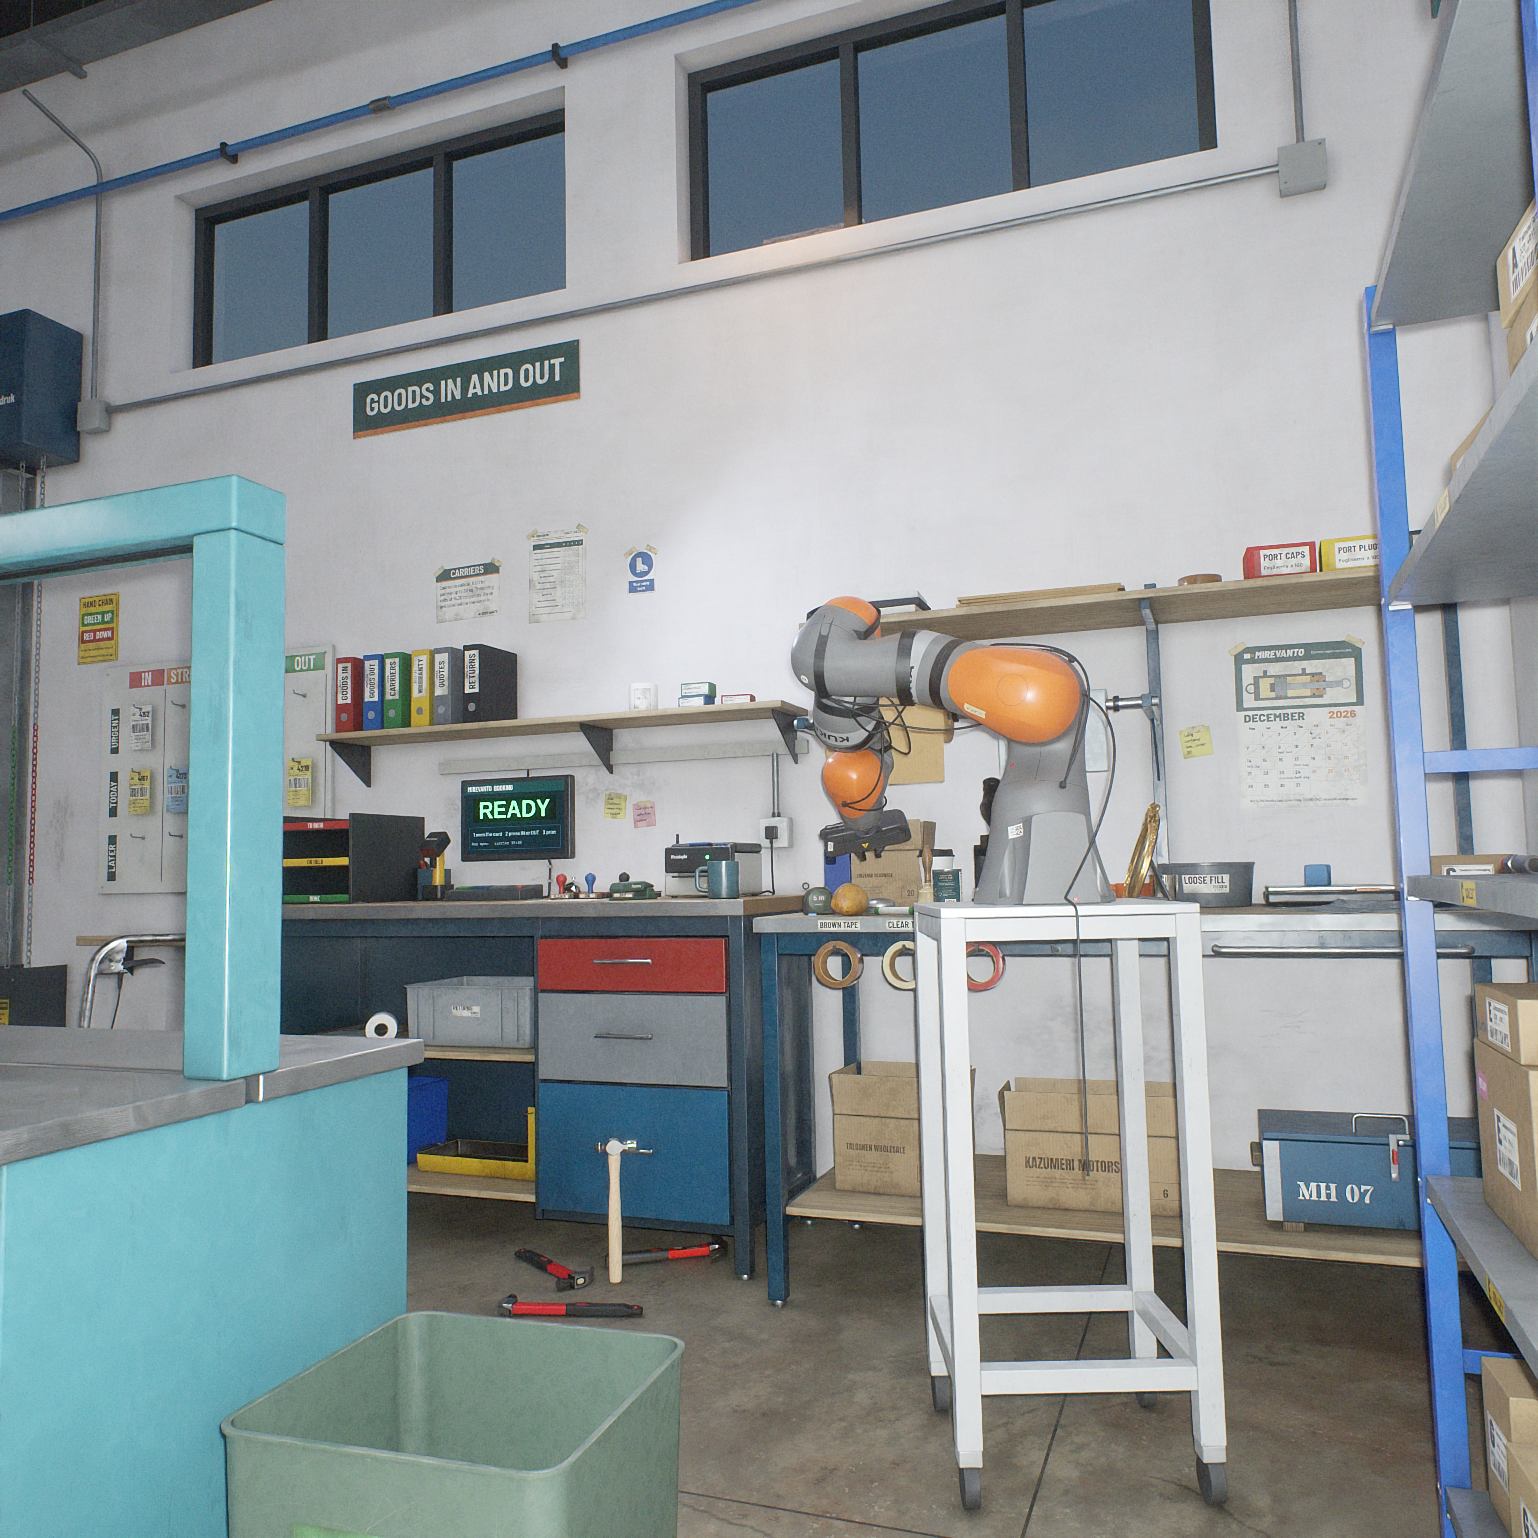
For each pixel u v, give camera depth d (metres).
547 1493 0.983
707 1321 2.658
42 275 4.809
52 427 4.552
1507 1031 1.331
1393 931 2.361
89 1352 1.086
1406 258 1.510
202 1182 1.212
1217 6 3.267
